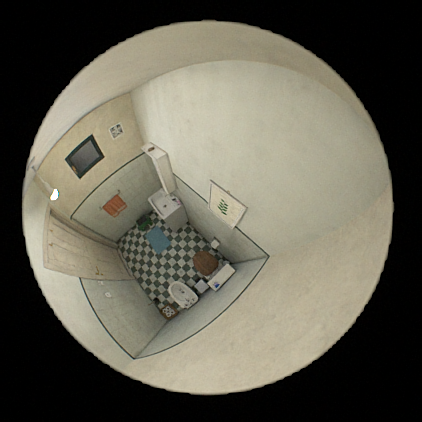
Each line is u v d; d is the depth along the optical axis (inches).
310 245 16.05
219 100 13.32
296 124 8.49
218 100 13.42
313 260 12.32
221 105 13.92
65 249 21.92
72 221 35.90
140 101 27.61
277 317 9.19
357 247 3.97
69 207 33.16
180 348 13.44
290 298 10.65
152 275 76.64
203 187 38.46
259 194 21.84
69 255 23.10
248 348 6.35
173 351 12.36
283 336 4.93
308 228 15.90
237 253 57.02
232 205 31.58
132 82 11.03
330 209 10.42
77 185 34.23
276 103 8.31
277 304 11.97
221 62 6.78
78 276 20.40
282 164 14.04
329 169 8.14
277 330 6.69
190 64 8.41
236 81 8.90
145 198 90.63
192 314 39.77
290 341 3.37
